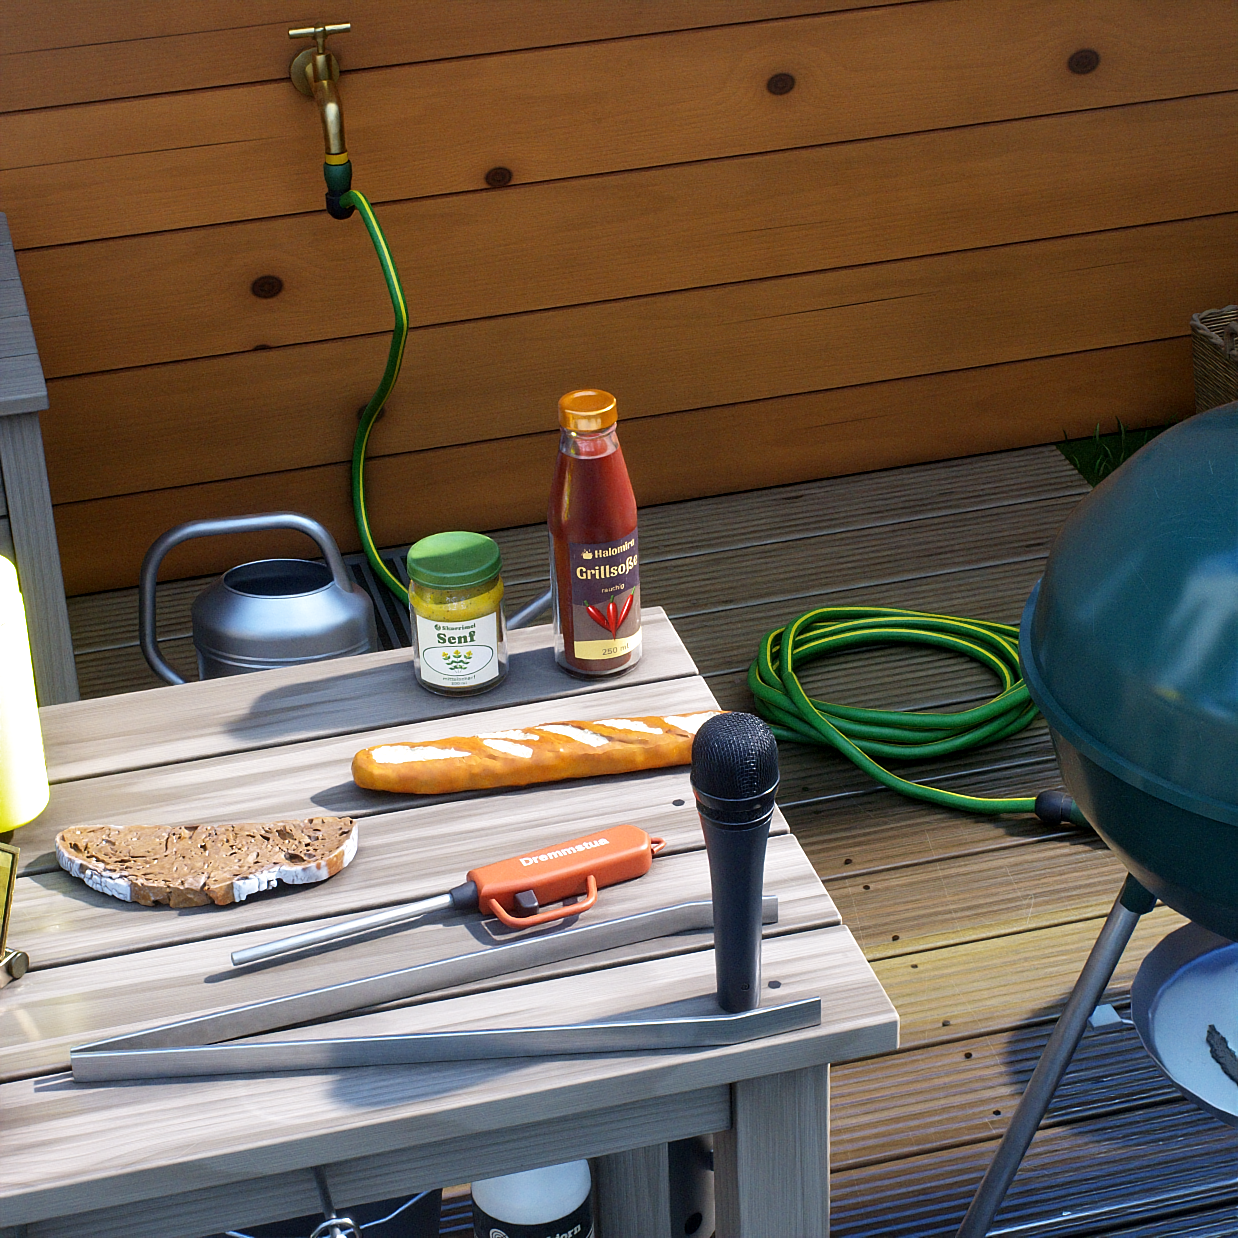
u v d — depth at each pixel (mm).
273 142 3559
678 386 3865
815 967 1635
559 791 1800
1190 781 1909
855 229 3823
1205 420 2082
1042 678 2037
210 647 3295
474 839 1758
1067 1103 2827
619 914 1685
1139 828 1979
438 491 3846
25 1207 1501
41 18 3414
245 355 3683
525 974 1639
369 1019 1608
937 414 3990
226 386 3696
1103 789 1995
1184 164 3905
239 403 3712
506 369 3787
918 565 3765
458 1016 1608
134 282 3598
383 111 3577
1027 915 3096
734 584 3740
